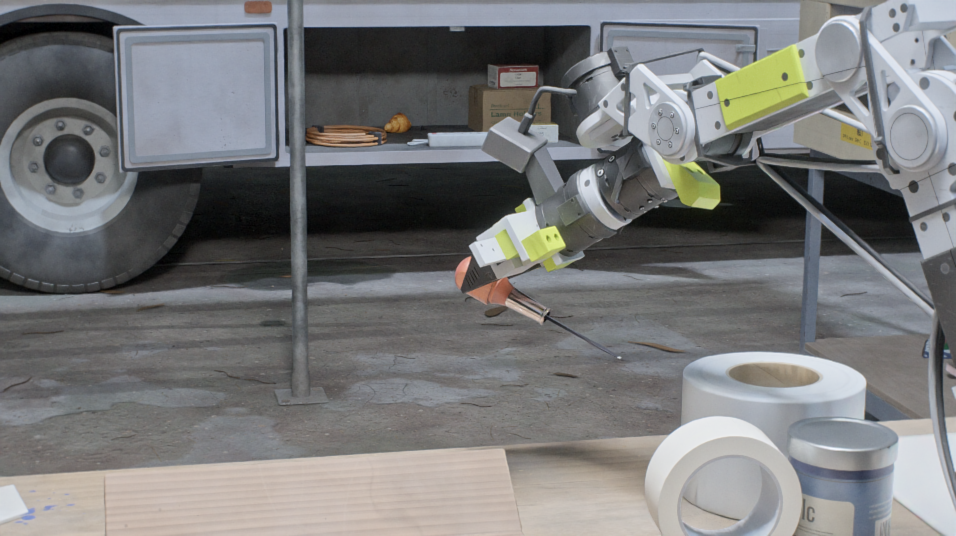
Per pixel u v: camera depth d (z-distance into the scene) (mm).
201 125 5353
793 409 1352
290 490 1308
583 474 1488
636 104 1328
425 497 1321
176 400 4400
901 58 1192
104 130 5597
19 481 1457
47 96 5384
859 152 3793
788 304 5511
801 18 4079
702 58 1372
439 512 1313
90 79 5387
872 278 5902
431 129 6177
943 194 1107
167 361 4766
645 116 1321
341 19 5492
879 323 5277
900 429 1625
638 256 6230
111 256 5524
